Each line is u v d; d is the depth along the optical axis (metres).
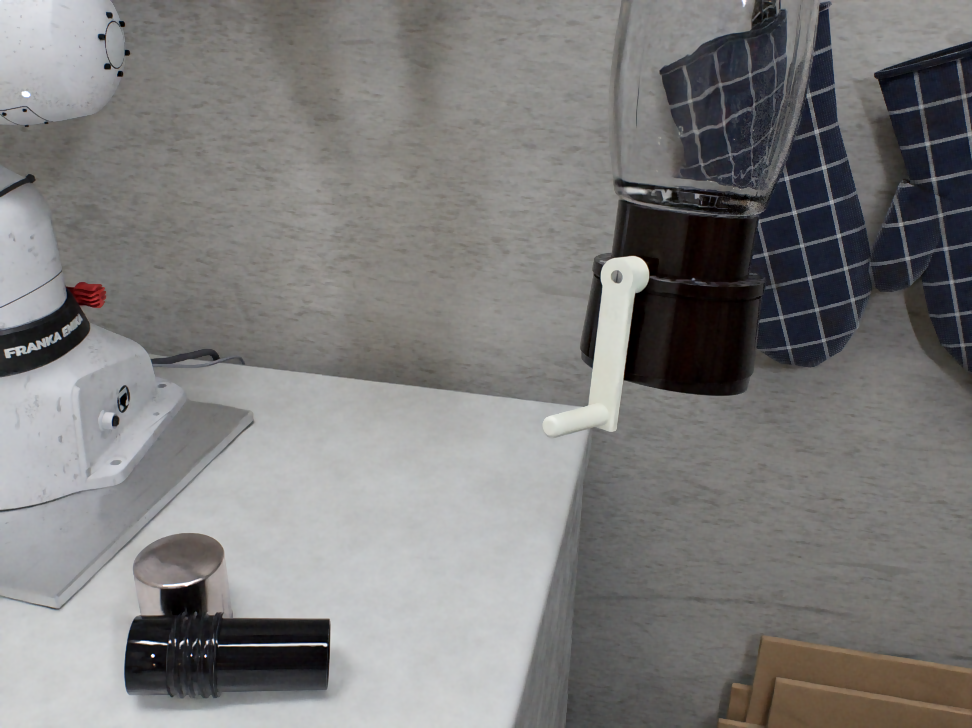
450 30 0.849
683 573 1.045
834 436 0.937
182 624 0.574
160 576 0.605
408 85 0.878
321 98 0.901
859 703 1.005
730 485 0.985
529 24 0.832
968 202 0.774
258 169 0.946
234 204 0.968
